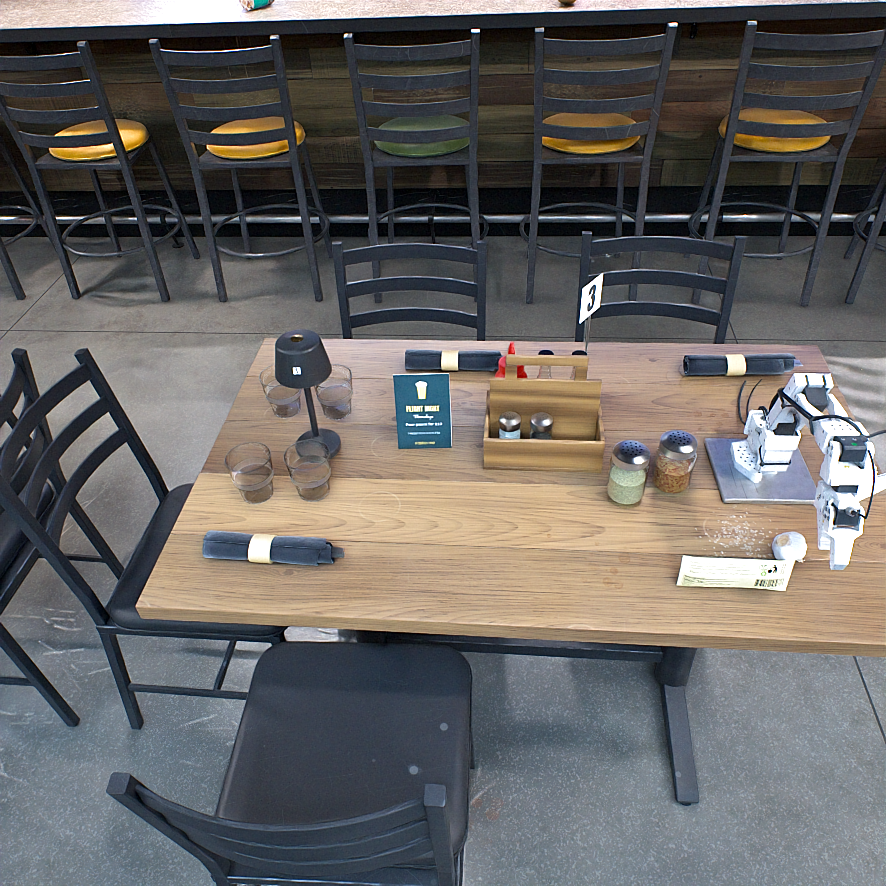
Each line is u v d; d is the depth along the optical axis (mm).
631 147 2916
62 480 1814
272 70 3214
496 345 1668
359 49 2619
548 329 3083
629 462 1212
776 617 1097
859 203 3474
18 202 3873
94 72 2763
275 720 1326
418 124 3069
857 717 1761
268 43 3144
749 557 1185
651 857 1553
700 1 2718
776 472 1303
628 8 2687
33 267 3726
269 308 3316
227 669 1938
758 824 1592
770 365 1513
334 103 3277
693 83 3091
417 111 2722
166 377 2949
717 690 1830
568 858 1559
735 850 1556
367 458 1402
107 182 3618
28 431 1446
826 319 3044
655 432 1420
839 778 1657
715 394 1499
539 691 1850
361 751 1274
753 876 1517
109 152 3066
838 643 1062
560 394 1325
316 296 3319
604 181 3389
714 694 1822
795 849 1552
